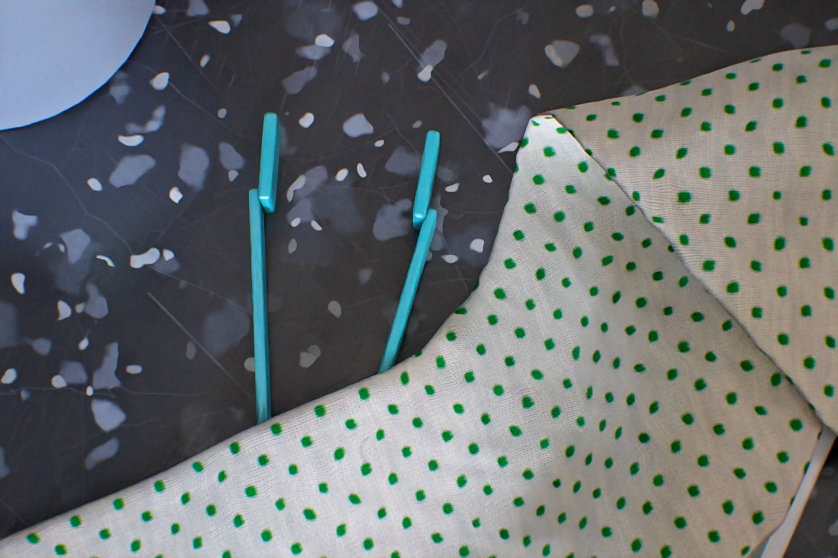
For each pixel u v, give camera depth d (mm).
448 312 491
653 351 467
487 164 498
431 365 480
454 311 487
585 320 484
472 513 479
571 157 495
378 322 490
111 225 495
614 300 479
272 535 466
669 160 470
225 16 505
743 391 458
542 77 502
